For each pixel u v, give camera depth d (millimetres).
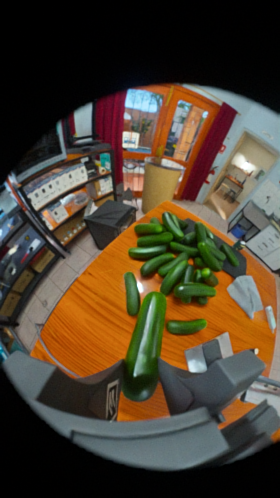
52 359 169
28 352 485
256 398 107
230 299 442
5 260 418
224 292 446
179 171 1121
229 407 245
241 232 2192
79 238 1219
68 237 978
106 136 656
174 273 331
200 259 406
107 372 53
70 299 260
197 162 1401
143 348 105
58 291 903
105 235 955
